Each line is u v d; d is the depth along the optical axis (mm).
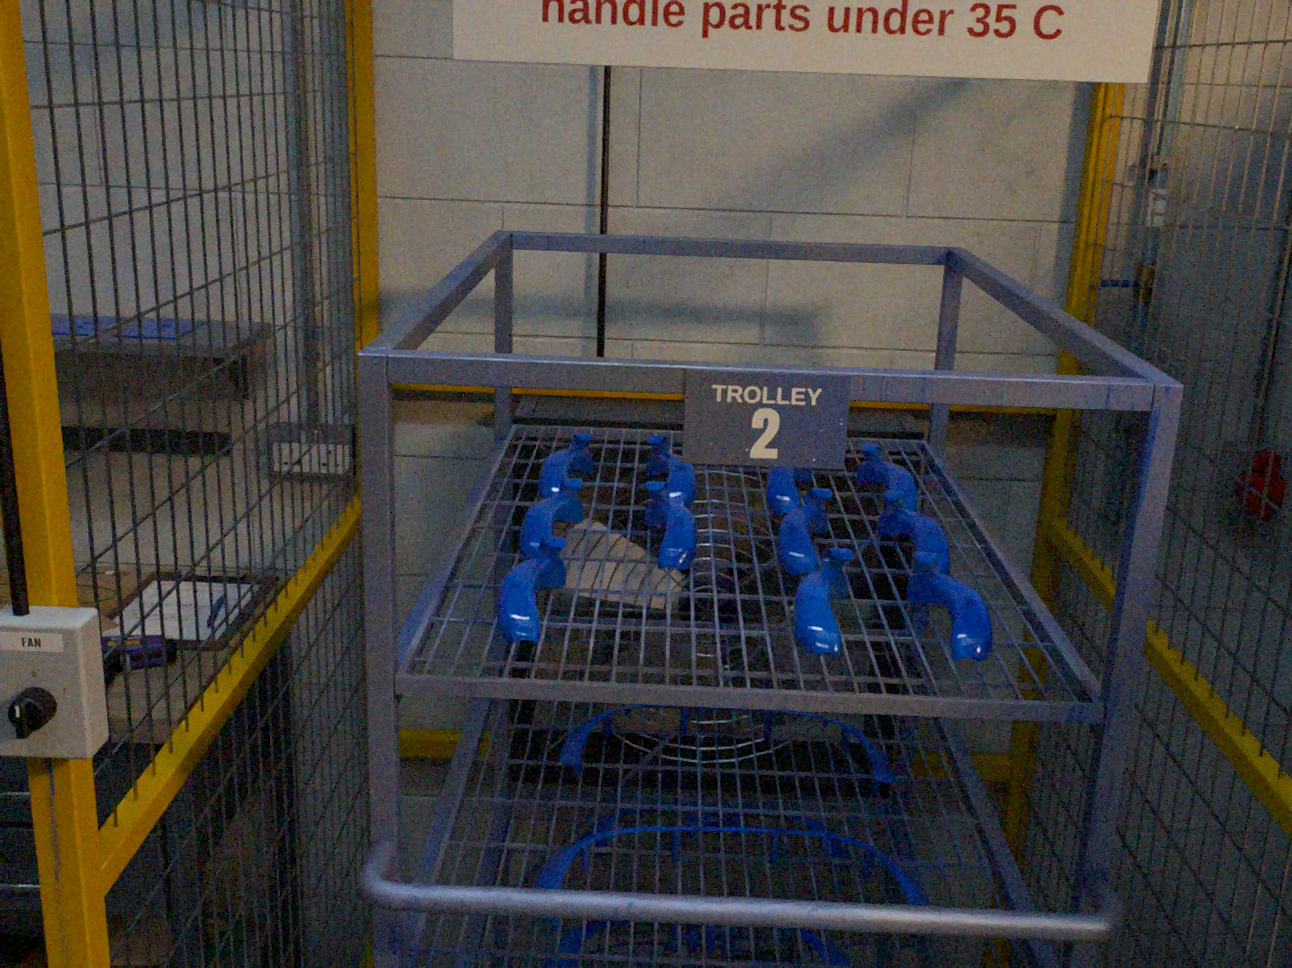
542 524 1575
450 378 1168
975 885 2656
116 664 2057
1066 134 2242
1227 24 2187
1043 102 2228
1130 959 2696
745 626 2230
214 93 2257
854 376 1159
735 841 2642
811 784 2378
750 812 1677
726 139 2257
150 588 2391
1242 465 2341
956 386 1159
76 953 1229
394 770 1281
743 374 1158
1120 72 984
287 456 2392
